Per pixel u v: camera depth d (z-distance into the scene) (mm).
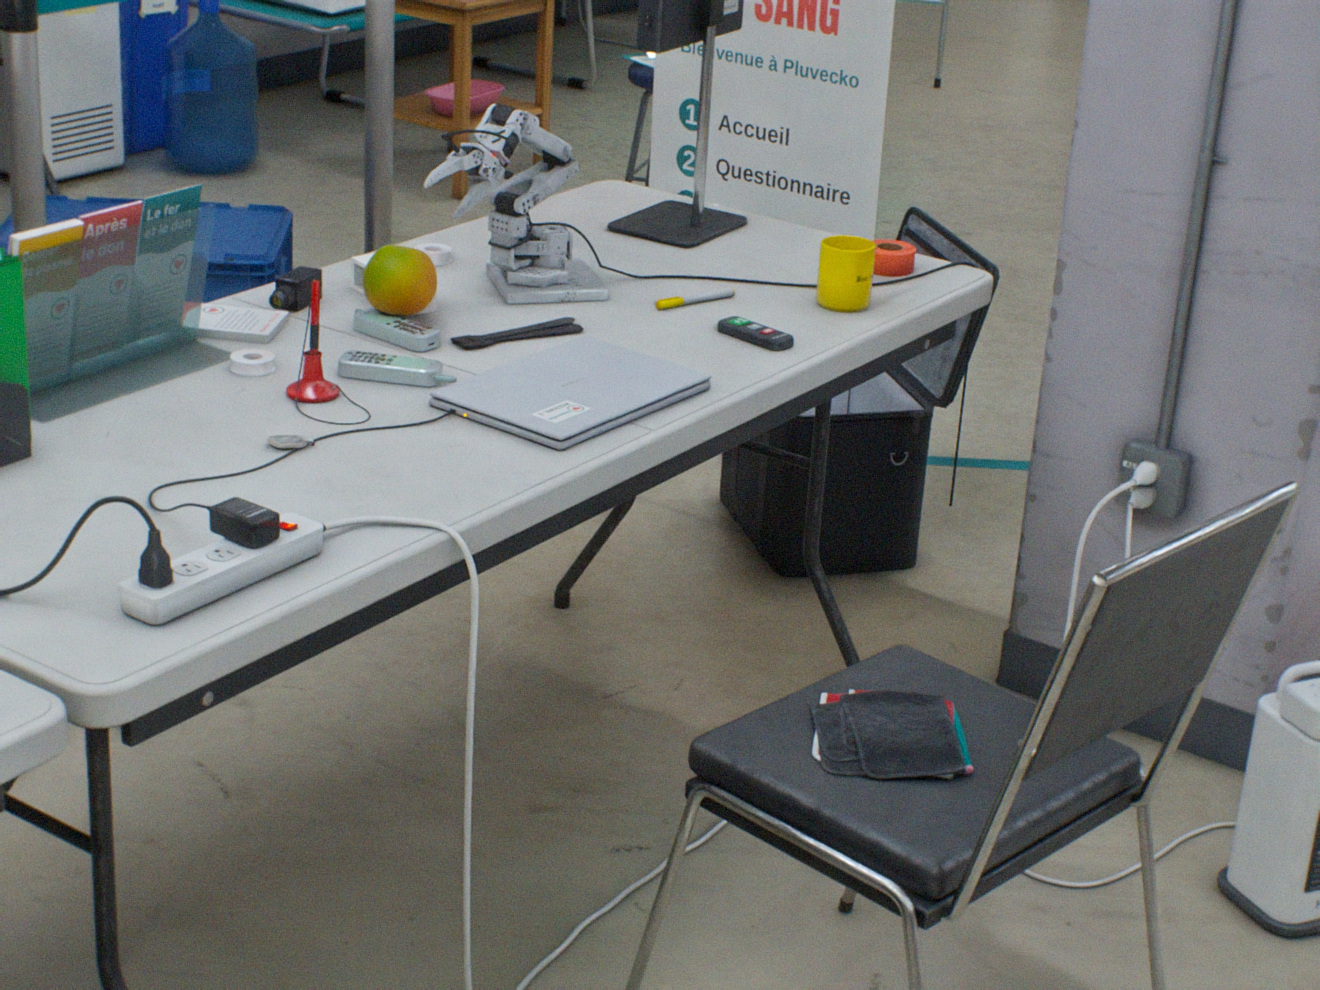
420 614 3979
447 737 3587
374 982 2983
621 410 2832
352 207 6246
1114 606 2276
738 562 4252
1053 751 2389
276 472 2644
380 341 3077
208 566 2327
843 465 4131
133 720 2229
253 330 3050
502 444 2762
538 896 3189
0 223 5933
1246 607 3548
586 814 3398
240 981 2969
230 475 2623
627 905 3181
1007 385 5223
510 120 3163
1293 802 3135
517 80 7746
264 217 5023
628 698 3738
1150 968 2830
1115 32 3397
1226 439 3485
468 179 6571
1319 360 3362
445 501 2595
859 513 4180
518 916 3141
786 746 2686
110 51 6296
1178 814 3494
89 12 6197
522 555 4227
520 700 3712
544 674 3799
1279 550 3487
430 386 2926
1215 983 3087
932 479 4678
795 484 4129
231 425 2770
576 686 3767
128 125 6570
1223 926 3216
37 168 4233
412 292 3068
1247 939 3189
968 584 4219
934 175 6901
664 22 3413
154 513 2520
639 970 2820
